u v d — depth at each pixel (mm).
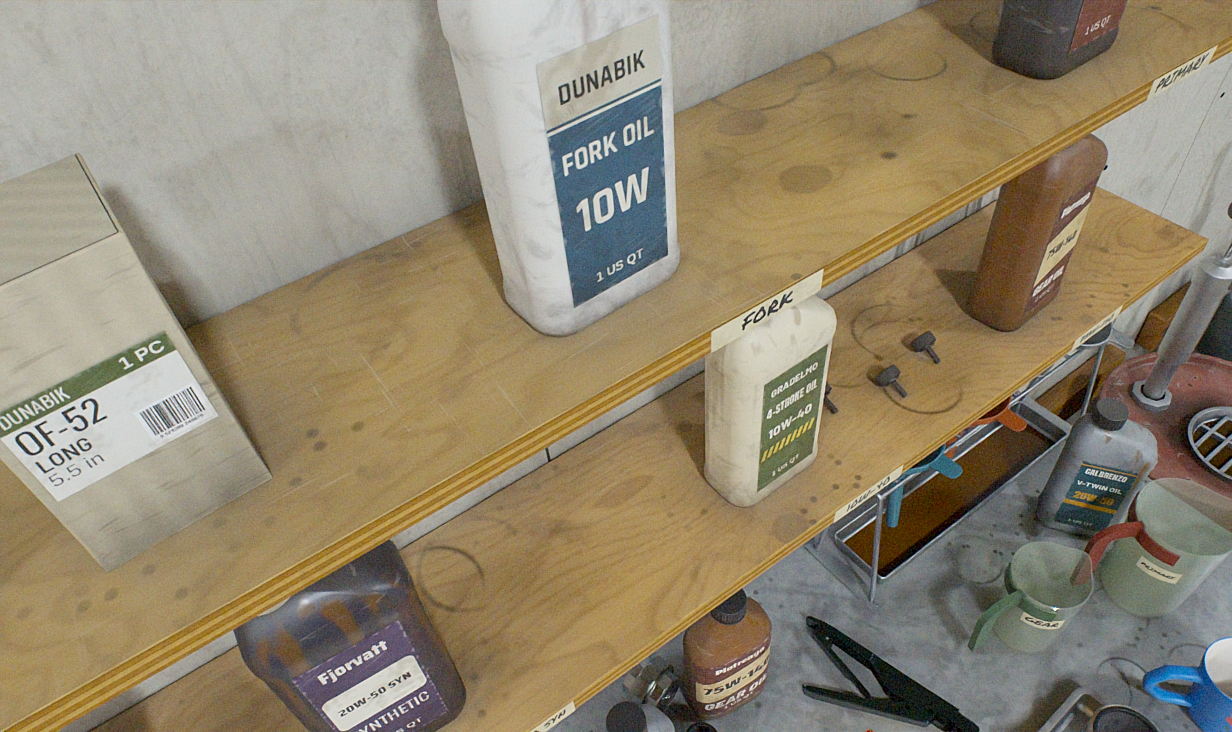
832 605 1120
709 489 743
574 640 653
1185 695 967
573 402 425
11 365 300
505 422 419
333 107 476
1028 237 764
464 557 716
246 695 644
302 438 424
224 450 381
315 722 524
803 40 667
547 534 725
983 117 584
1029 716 993
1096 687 1009
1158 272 893
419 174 532
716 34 611
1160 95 1134
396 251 533
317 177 494
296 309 499
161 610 359
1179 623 1055
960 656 1055
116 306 314
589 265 435
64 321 304
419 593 695
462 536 731
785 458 708
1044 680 1022
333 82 468
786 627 1104
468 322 477
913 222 515
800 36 663
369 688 530
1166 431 1393
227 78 433
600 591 681
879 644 1076
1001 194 767
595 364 443
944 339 850
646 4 367
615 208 424
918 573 1143
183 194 454
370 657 511
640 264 460
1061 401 1553
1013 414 986
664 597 672
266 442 425
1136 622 1062
